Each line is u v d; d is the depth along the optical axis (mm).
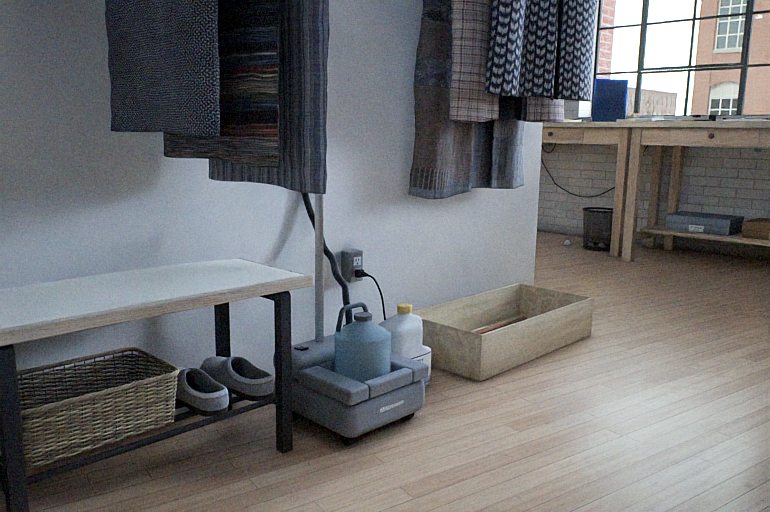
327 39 1395
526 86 2181
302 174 1469
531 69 2174
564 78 2340
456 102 2119
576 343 2618
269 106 1335
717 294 3476
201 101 1262
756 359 2461
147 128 1418
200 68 1250
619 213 4466
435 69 2229
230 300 1501
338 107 2147
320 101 1422
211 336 1924
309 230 2131
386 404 1754
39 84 1510
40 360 1594
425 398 2051
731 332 2799
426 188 2318
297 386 1817
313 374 1766
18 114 1487
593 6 2355
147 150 1712
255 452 1690
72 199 1596
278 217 2037
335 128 2150
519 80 2158
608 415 1947
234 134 1410
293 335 2143
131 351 1631
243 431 1807
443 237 2621
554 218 5572
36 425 1273
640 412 1972
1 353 1184
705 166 4682
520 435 1809
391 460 1660
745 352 2540
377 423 1741
